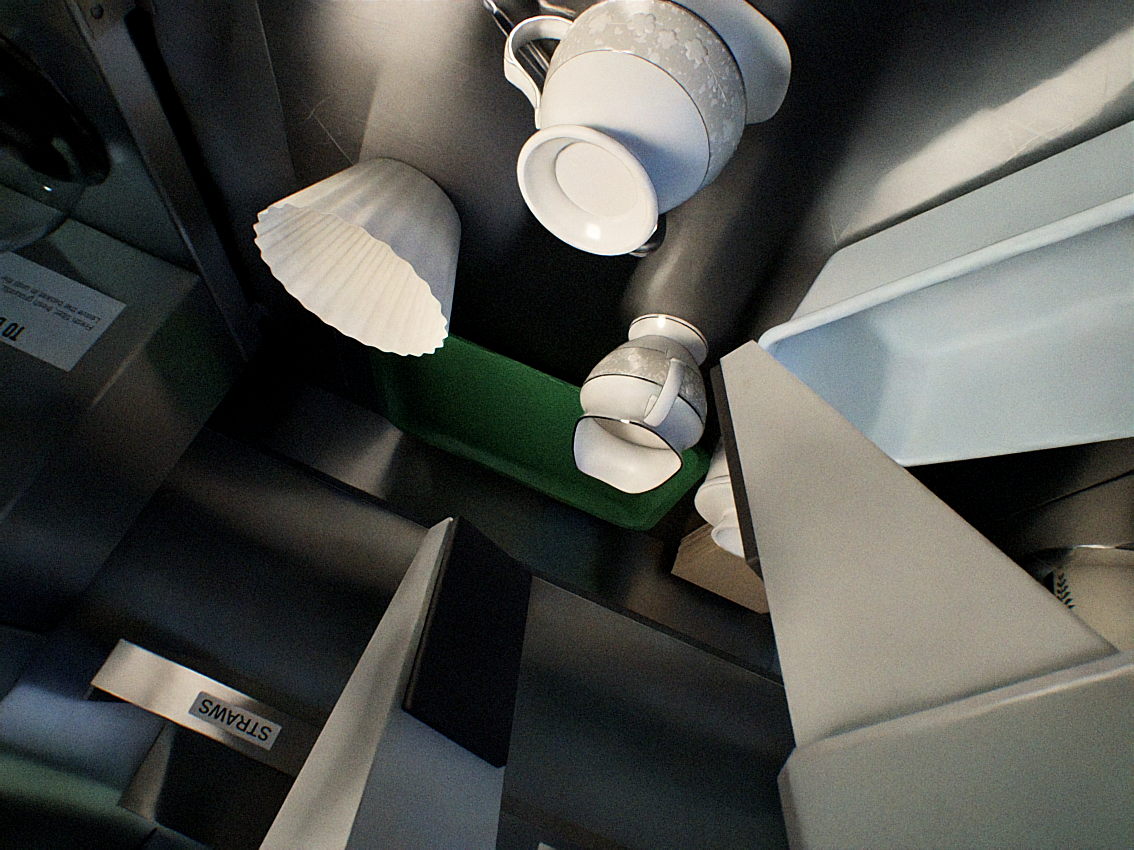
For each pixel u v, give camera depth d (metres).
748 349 0.081
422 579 0.095
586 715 0.793
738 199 0.372
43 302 0.565
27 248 0.583
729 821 0.773
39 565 0.556
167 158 0.501
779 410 0.069
